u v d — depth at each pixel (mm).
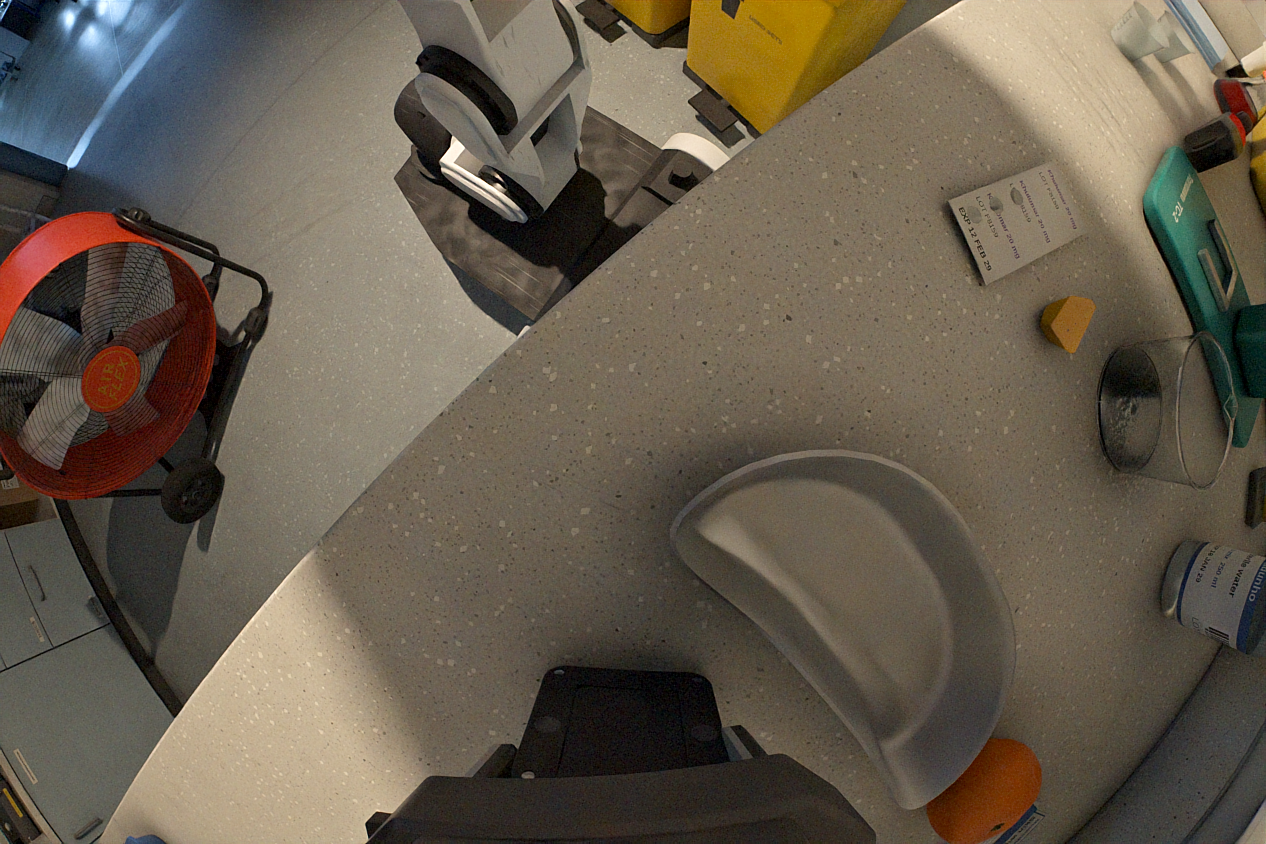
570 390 196
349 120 1078
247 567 1141
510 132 532
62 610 876
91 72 1081
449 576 201
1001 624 160
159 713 1023
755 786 85
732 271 192
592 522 198
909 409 193
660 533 198
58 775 492
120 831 231
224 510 1135
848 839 72
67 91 1088
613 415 196
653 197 884
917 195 188
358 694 205
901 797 166
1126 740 198
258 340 1110
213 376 1077
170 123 1088
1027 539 194
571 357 195
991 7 180
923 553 189
